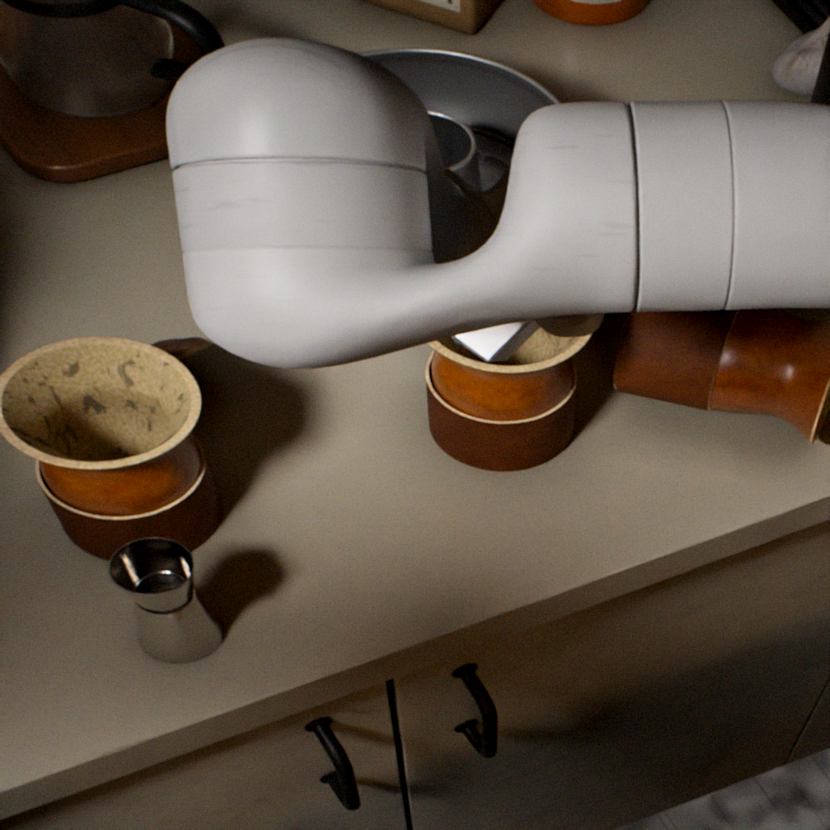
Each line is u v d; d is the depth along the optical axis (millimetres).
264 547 974
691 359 983
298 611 954
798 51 1179
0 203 1089
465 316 477
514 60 1204
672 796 1640
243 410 1024
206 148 457
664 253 471
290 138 451
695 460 1037
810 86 1187
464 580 976
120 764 917
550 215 464
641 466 1031
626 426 1046
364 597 963
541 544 994
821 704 1576
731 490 1028
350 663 940
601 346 1077
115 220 1092
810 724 1628
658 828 1072
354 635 949
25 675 917
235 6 1203
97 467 846
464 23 1200
